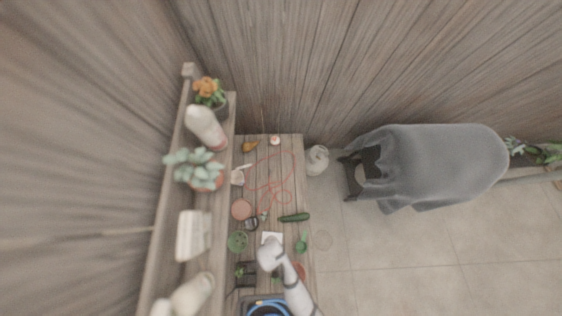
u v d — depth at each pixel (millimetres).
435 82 1029
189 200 581
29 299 240
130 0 428
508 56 869
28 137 243
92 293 322
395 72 943
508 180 1218
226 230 563
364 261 1677
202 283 447
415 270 1662
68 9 295
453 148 984
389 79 992
